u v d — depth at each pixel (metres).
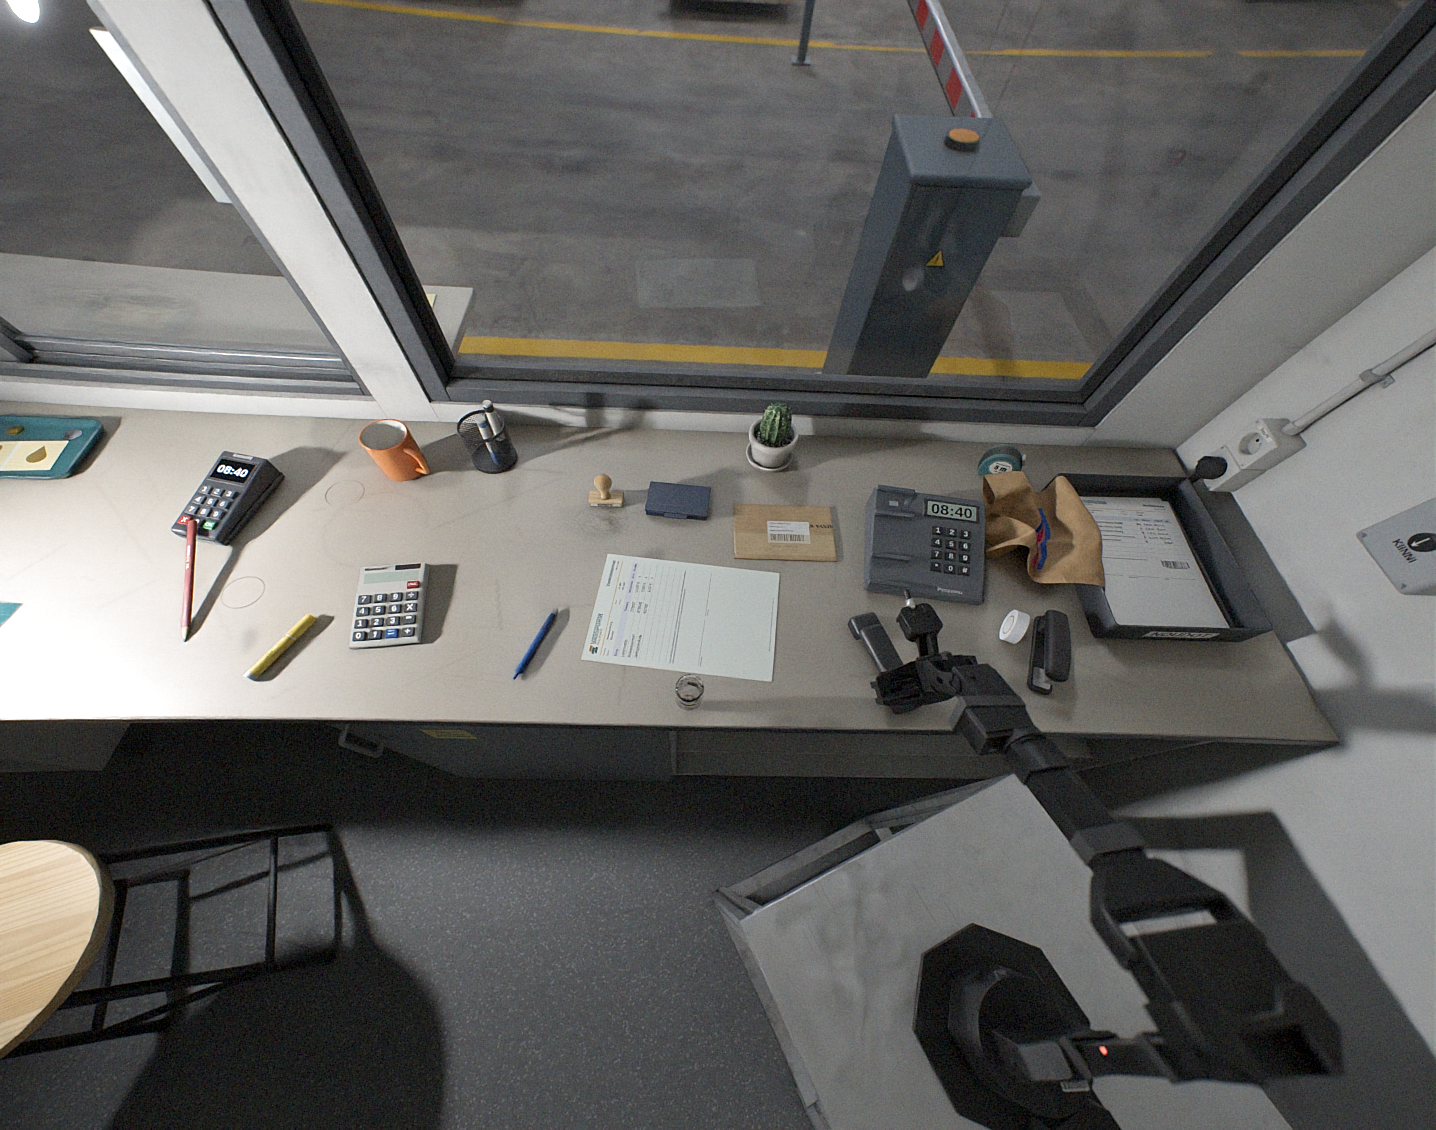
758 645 0.929
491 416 1.007
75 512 0.998
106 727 1.518
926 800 1.135
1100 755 1.351
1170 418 1.125
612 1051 1.344
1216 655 0.960
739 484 1.099
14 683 0.847
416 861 1.521
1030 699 0.904
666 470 1.109
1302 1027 0.399
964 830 0.846
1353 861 0.892
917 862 0.821
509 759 1.254
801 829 1.605
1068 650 0.889
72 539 0.971
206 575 0.948
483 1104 1.292
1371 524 0.875
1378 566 0.865
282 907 1.459
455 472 1.082
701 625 0.943
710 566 1.001
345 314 0.926
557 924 1.463
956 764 1.604
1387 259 0.845
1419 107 0.690
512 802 1.606
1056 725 0.885
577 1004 1.384
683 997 1.400
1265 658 0.962
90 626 0.895
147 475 1.045
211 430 1.107
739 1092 1.319
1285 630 0.983
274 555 0.973
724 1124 1.293
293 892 1.475
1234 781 1.064
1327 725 0.908
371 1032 1.345
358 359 1.009
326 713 0.842
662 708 0.870
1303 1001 0.408
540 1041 1.347
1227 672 0.945
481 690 0.870
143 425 1.104
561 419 1.142
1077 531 1.006
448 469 1.085
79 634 0.888
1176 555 1.049
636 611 0.950
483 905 1.477
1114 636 0.955
